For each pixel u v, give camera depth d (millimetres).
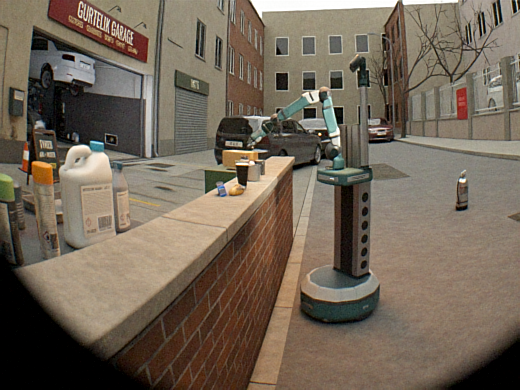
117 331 321
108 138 10247
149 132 10098
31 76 8118
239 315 1064
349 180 1886
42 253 509
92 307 343
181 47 13293
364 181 1948
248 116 8486
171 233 869
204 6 16430
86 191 735
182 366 506
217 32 18440
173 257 685
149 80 10588
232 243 1130
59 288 350
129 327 356
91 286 414
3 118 3985
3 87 4102
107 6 8122
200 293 744
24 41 4861
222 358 770
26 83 4801
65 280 389
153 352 420
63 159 6119
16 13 4662
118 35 8542
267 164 2937
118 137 10088
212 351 710
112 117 10296
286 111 2181
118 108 10375
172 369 458
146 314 423
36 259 479
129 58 9174
